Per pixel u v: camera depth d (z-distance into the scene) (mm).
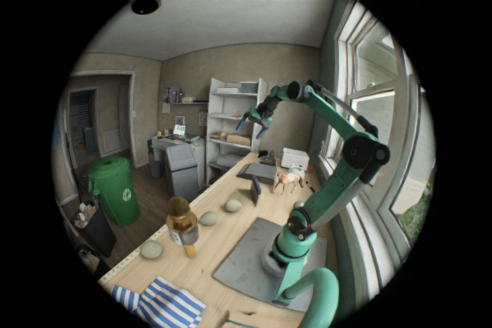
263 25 1062
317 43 1170
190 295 188
